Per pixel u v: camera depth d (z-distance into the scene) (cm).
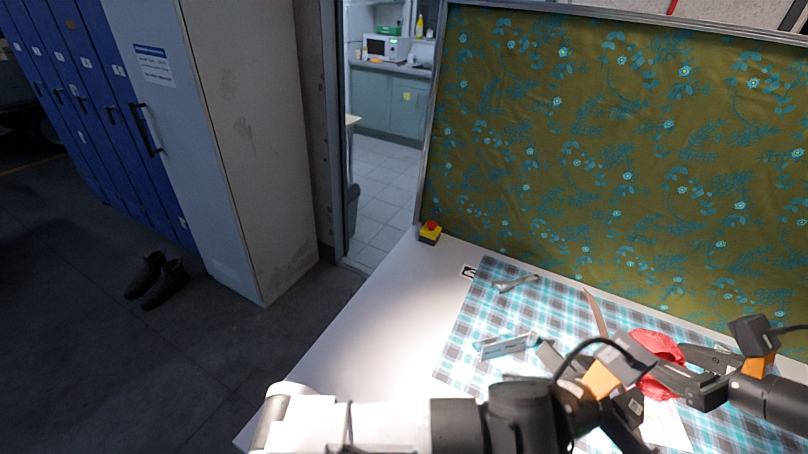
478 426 26.4
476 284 105.0
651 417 71.4
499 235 114.9
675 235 86.4
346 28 334.3
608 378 30.6
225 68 110.4
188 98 109.3
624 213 90.2
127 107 143.1
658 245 89.9
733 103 66.8
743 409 35.0
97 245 211.8
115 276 190.7
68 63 150.4
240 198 136.3
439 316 93.5
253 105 126.4
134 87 123.0
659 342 47.2
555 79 81.8
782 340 85.3
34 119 288.7
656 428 69.8
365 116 385.7
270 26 120.9
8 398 129.1
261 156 139.1
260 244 157.3
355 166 335.0
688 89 69.6
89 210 243.4
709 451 66.0
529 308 97.8
